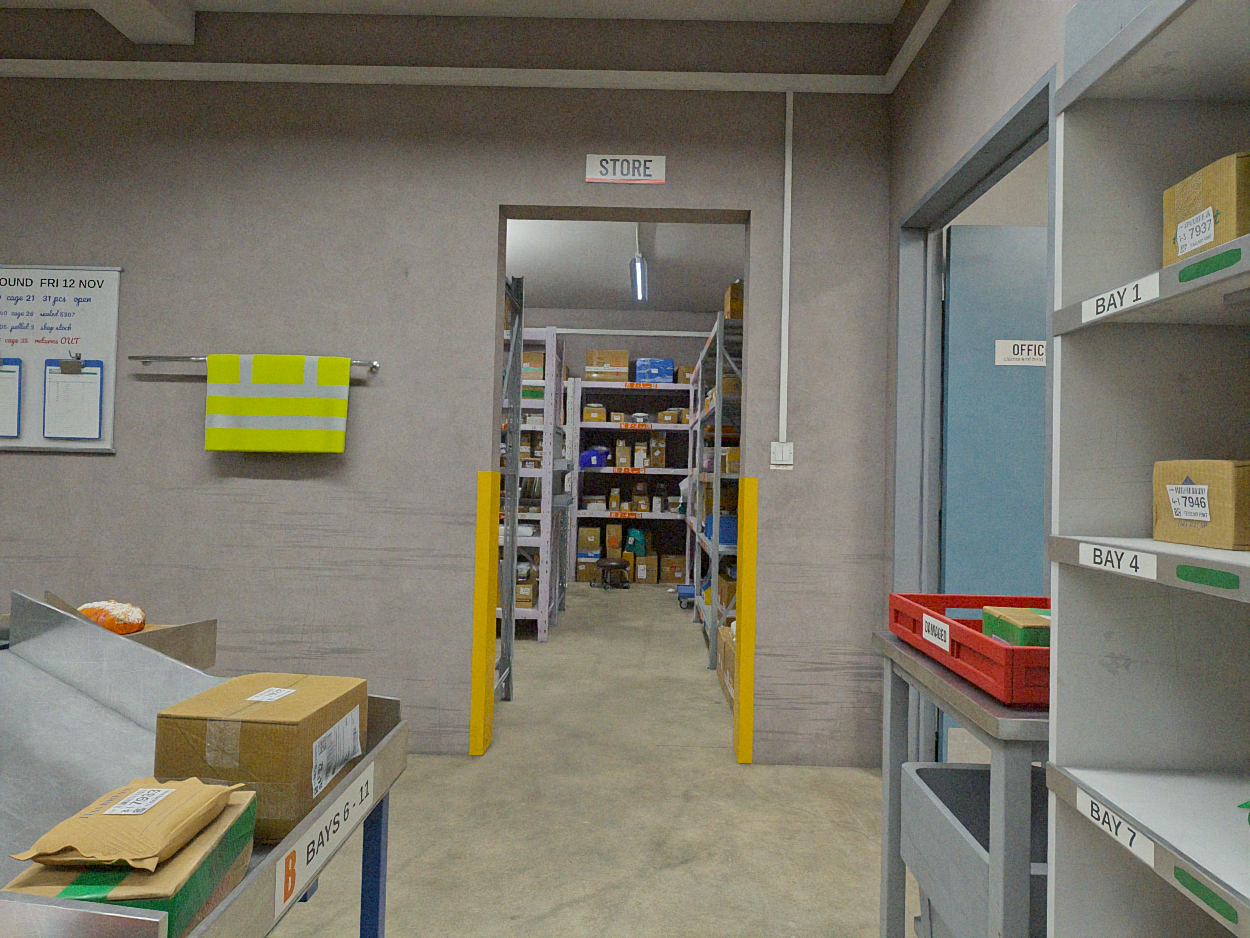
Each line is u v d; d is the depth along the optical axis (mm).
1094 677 908
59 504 2717
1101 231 921
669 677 3773
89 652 1136
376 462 2707
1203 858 689
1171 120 923
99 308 2719
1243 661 906
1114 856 902
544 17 2741
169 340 2727
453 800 2314
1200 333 917
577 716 3136
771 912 1762
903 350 2576
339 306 2723
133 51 2755
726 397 4033
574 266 6063
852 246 2707
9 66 2718
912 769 1385
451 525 2699
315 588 2699
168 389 2723
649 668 3937
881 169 2713
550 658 4094
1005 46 1835
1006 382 2520
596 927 1687
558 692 3469
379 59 2744
